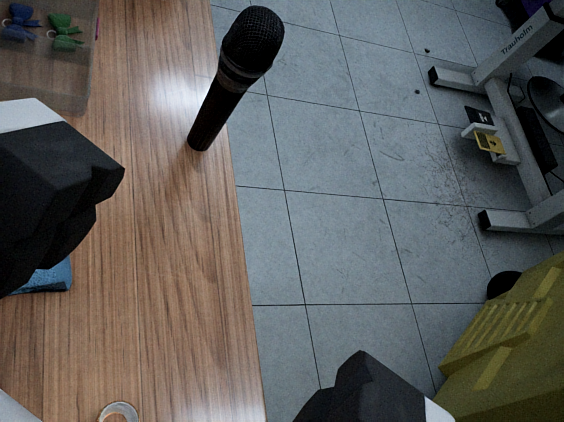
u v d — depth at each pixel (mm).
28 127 64
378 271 1843
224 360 526
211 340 529
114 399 468
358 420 58
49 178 59
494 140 2228
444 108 2436
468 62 2701
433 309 1867
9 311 465
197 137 607
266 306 1602
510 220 2165
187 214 583
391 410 63
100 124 589
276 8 2264
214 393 507
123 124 601
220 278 564
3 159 58
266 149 1885
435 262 1974
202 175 614
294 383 1528
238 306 558
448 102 2471
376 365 70
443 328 1847
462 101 2521
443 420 69
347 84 2231
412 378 1701
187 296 540
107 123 593
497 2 3087
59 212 62
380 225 1945
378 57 2406
